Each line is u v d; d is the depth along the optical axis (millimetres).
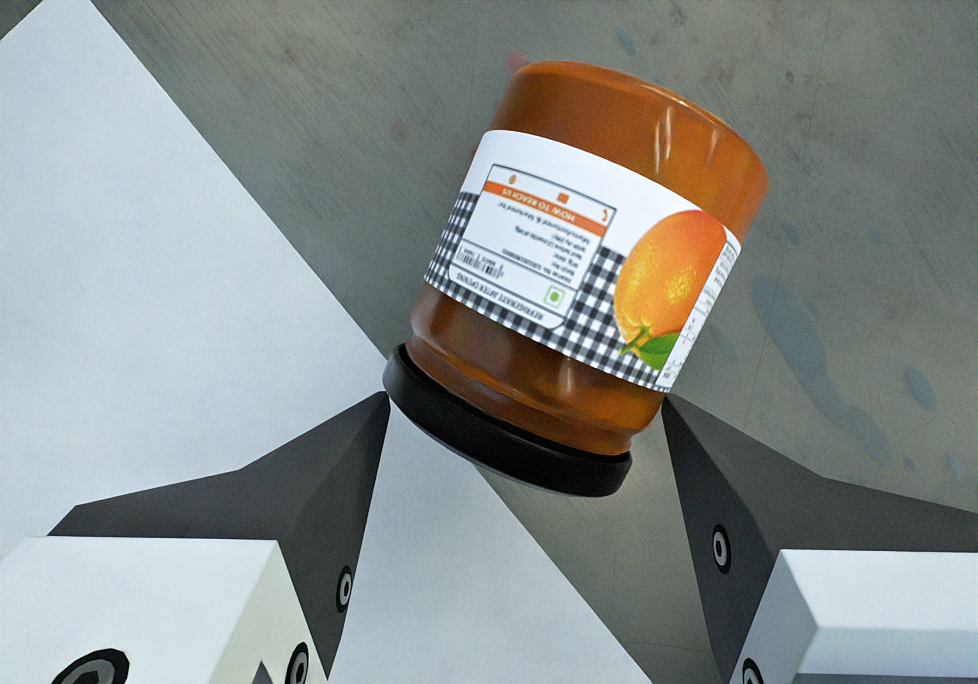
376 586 178
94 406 165
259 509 83
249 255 159
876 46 153
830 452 174
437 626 181
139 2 147
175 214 156
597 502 175
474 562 177
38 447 167
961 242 163
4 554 173
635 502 175
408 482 172
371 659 182
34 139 152
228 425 167
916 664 66
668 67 153
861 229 162
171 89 151
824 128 157
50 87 150
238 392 166
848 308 166
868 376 170
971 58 154
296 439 108
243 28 149
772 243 162
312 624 88
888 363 169
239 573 71
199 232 157
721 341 167
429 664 183
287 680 78
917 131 158
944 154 159
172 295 160
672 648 185
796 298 165
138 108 151
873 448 174
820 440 173
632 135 93
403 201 157
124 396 165
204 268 159
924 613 64
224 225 157
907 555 71
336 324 163
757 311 165
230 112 152
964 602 65
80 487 169
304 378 165
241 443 168
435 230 159
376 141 154
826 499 85
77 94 150
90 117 151
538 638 182
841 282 165
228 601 67
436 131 154
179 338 162
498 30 150
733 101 155
